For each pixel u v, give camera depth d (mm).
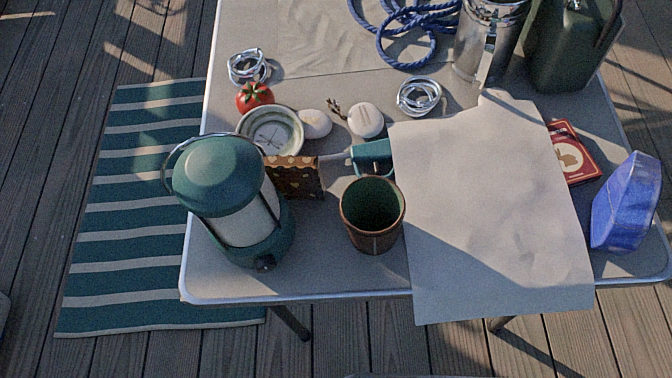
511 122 609
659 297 1161
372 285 539
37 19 1903
